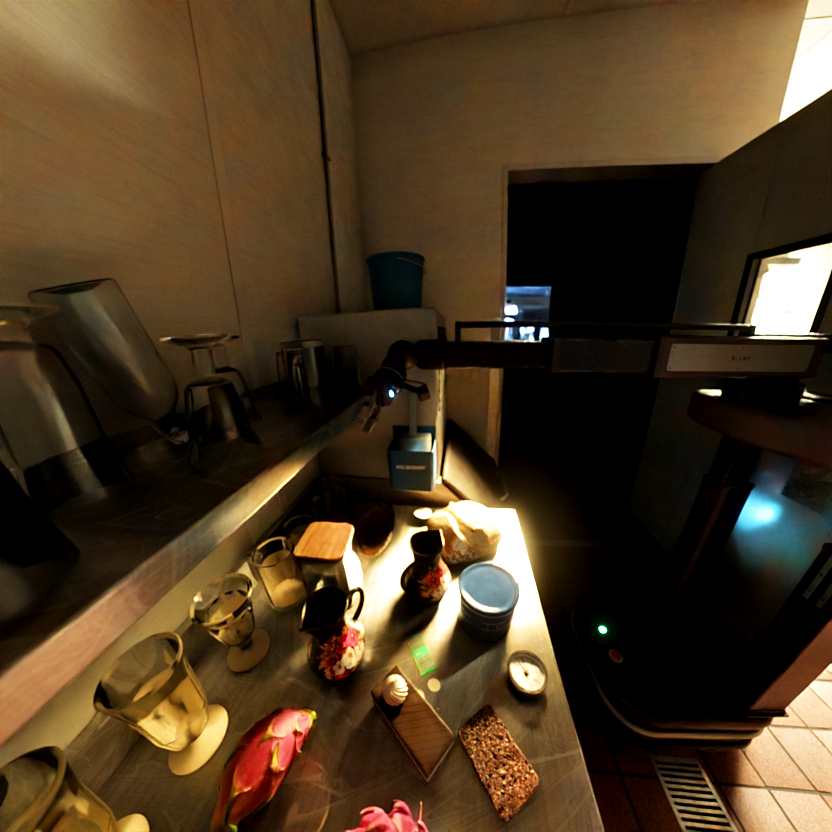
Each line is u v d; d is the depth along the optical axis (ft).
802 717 2.559
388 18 2.836
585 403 8.058
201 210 1.417
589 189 7.008
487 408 4.765
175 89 1.187
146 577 0.507
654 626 3.056
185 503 0.721
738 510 2.655
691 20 2.634
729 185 2.892
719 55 2.698
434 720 1.012
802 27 2.481
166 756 0.957
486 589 1.464
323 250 2.933
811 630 1.775
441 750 0.919
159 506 0.705
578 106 3.124
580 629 3.221
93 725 0.878
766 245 2.549
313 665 1.192
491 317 4.255
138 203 1.092
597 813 0.801
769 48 2.594
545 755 0.960
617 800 2.203
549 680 1.220
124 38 0.955
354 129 3.587
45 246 0.811
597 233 6.866
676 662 2.649
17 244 0.745
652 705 2.325
